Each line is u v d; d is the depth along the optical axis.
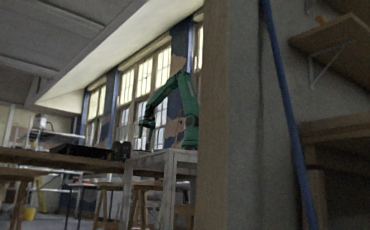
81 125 10.039
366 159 1.182
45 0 4.335
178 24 6.388
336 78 1.299
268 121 0.949
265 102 0.956
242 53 0.927
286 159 0.973
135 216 4.190
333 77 1.283
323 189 0.926
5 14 4.727
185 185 2.952
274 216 0.888
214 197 0.794
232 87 0.871
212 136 0.847
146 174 2.330
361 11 1.418
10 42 5.607
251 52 0.956
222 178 0.785
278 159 0.947
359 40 1.059
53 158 1.635
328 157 1.003
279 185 0.927
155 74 7.074
